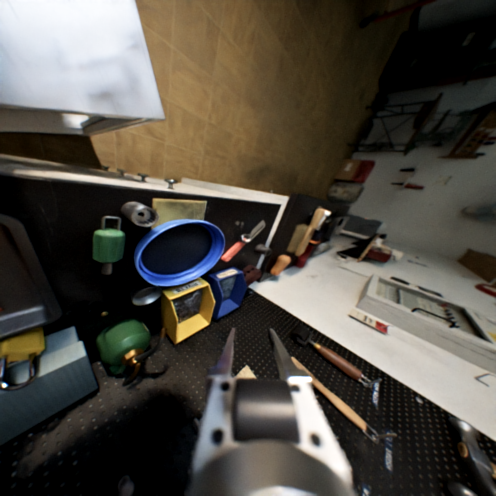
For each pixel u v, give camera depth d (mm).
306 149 1933
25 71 204
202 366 369
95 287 264
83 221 211
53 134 659
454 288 1199
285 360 147
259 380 99
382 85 2339
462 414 392
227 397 100
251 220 466
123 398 295
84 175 315
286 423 79
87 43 223
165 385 329
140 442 251
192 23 765
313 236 833
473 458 281
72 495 202
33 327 204
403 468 273
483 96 2089
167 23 713
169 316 367
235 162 1335
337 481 61
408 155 2597
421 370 488
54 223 194
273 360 412
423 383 450
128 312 336
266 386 94
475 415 395
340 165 2913
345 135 2441
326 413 327
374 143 2554
